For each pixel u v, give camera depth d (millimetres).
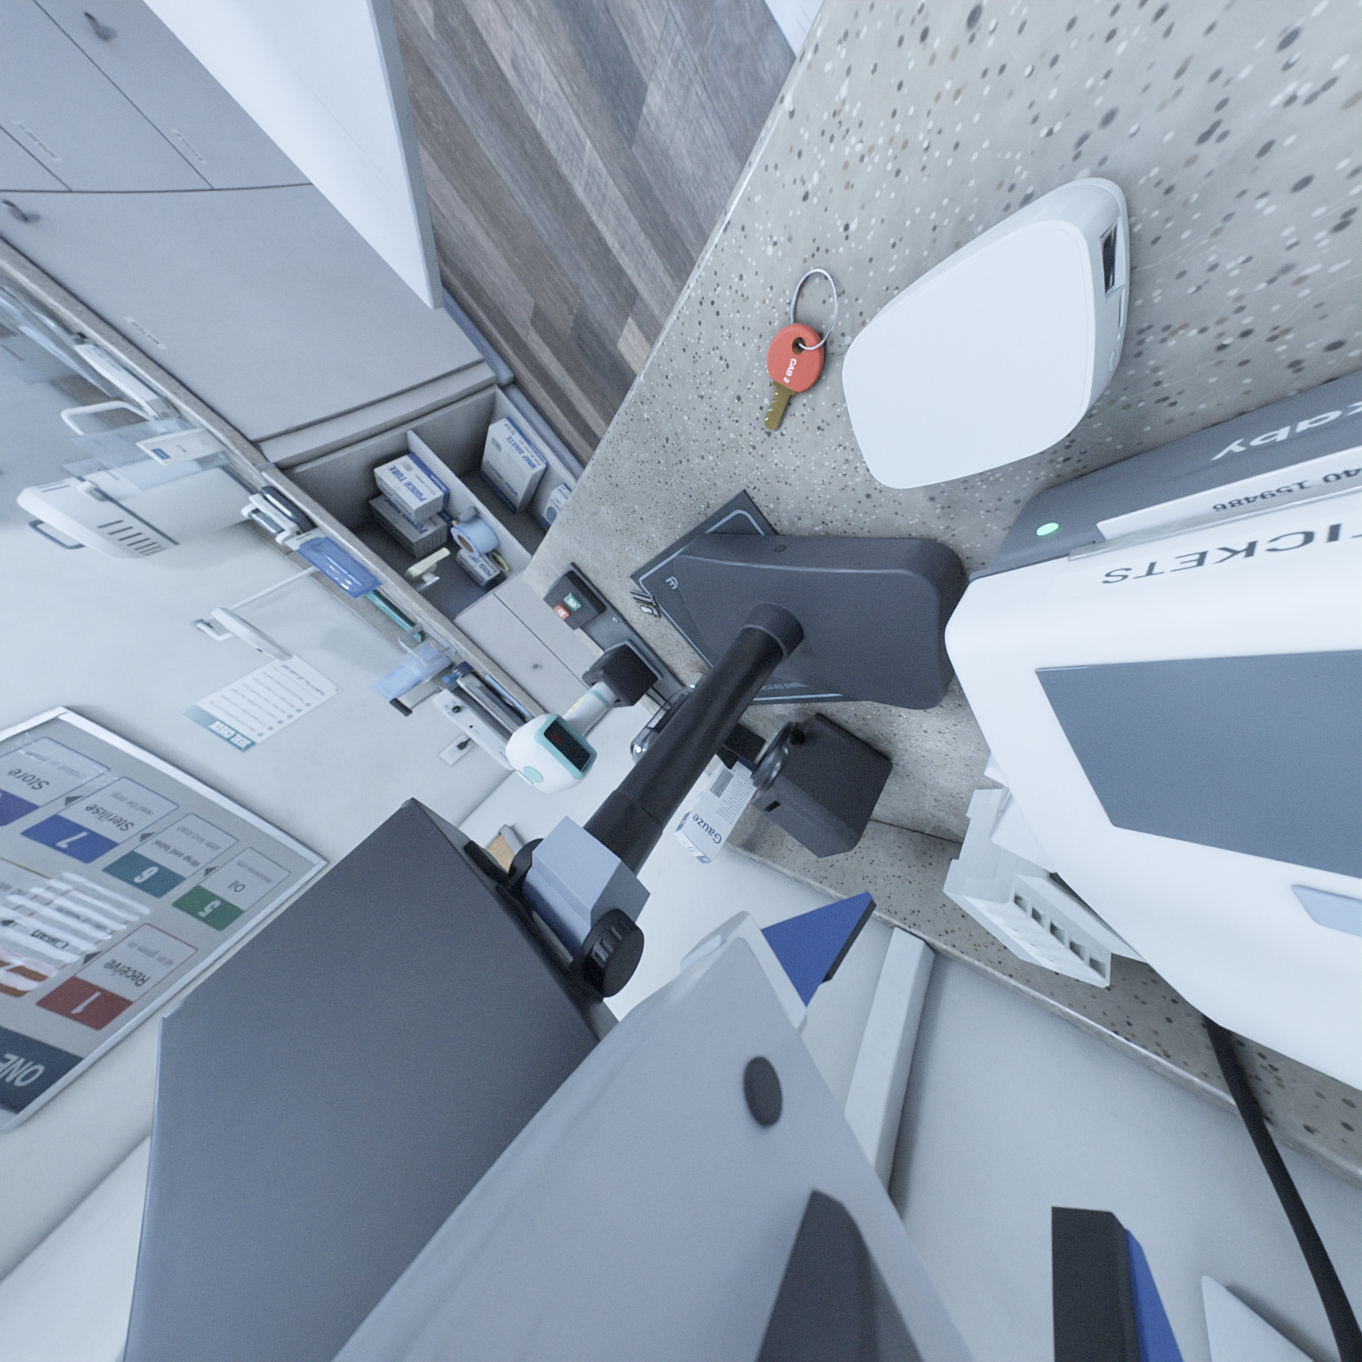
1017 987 338
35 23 1362
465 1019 161
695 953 110
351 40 261
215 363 1343
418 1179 140
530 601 1647
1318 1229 258
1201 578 116
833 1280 60
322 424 1434
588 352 1501
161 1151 173
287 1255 142
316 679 1789
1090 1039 319
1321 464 119
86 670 1579
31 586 1573
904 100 162
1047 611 136
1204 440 157
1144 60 140
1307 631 105
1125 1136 293
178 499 1519
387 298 1579
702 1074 72
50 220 1282
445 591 2037
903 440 188
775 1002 84
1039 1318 278
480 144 1307
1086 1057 316
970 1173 314
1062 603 134
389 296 1583
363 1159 148
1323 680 105
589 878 190
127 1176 1380
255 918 1623
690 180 1038
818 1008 420
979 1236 300
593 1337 56
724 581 305
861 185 177
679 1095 70
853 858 477
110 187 1342
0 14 1341
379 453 1593
